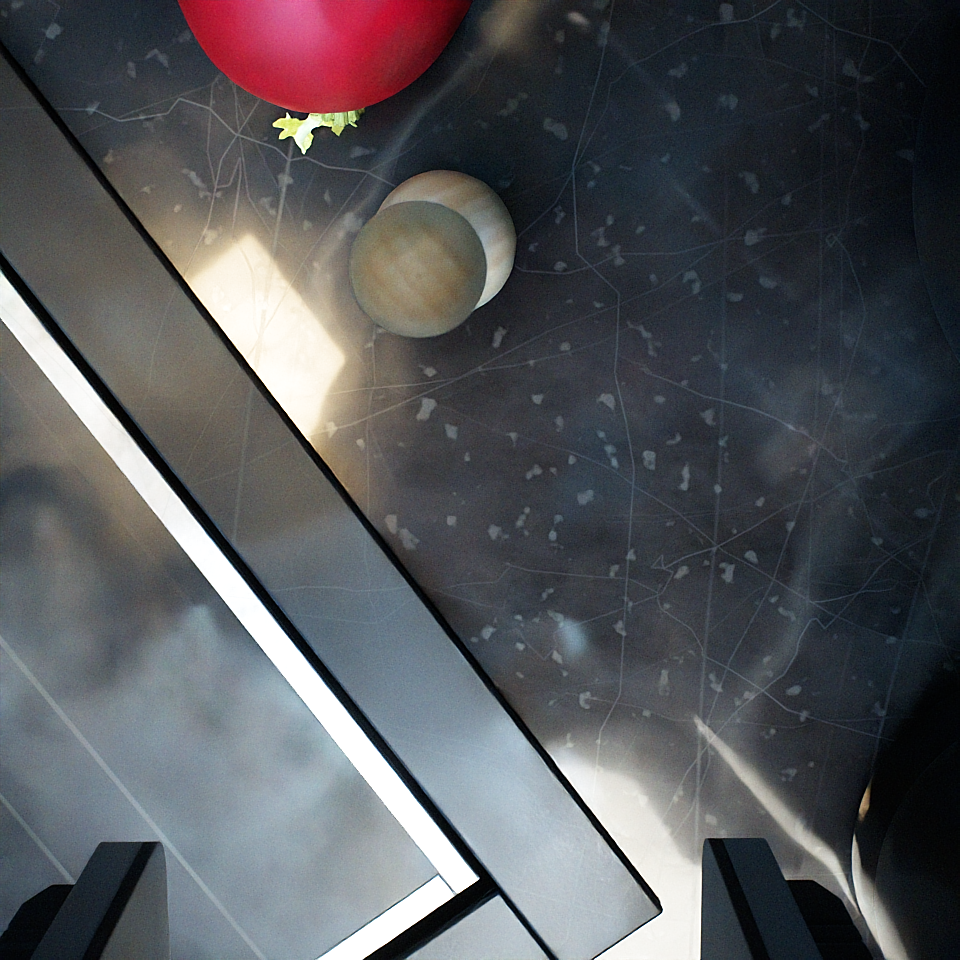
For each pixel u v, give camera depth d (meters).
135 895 0.164
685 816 0.258
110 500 0.251
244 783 0.259
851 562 0.250
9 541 0.252
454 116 0.238
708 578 0.251
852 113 0.238
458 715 0.253
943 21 0.236
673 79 0.237
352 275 0.136
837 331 0.244
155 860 0.175
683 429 0.247
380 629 0.250
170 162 0.240
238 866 0.262
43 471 0.250
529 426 0.247
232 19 0.200
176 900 0.263
